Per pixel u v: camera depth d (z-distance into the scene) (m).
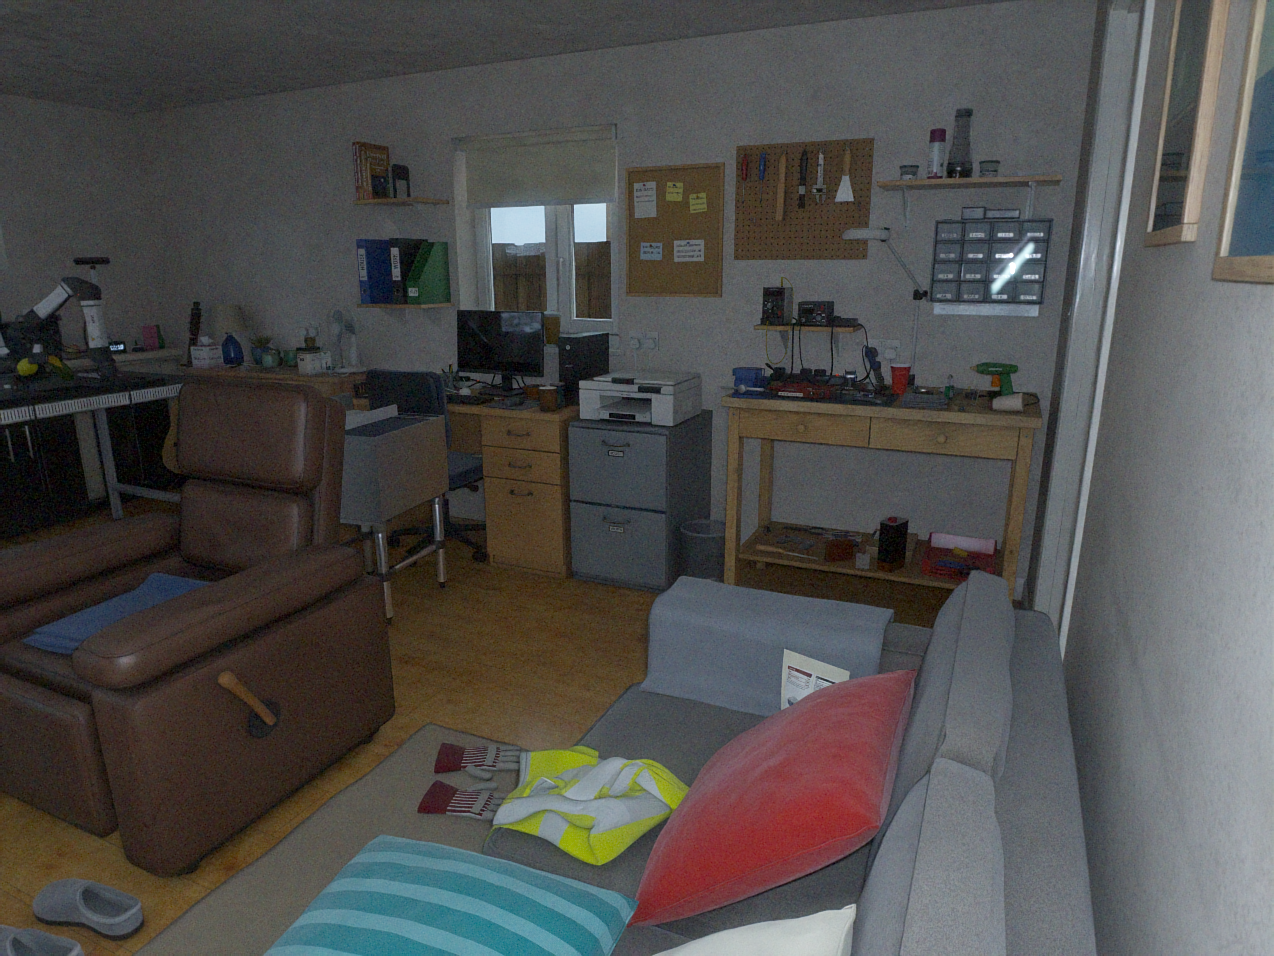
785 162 3.209
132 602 2.090
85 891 1.726
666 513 3.276
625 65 3.451
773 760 1.119
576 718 2.446
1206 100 0.868
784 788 1.045
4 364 3.023
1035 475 3.165
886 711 1.165
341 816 1.989
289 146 4.311
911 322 3.222
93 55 3.434
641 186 3.540
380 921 0.958
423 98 3.900
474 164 3.933
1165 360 1.008
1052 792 0.936
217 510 2.255
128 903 1.672
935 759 0.887
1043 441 3.124
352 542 3.402
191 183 4.678
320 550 2.086
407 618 3.148
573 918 1.004
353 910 0.983
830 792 0.988
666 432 3.195
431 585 3.476
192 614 1.715
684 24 3.118
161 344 4.959
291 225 4.435
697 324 3.598
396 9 2.910
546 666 2.767
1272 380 0.601
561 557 3.505
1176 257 1.004
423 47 3.423
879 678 1.251
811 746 1.099
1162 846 0.754
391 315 4.143
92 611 2.031
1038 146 2.894
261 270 4.608
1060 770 0.982
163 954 1.573
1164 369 1.008
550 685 2.640
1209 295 0.819
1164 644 0.847
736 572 3.215
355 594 2.147
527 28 3.165
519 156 3.824
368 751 2.276
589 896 1.049
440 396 3.455
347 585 2.168
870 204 3.179
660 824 1.321
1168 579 0.864
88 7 2.797
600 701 2.542
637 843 1.287
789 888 1.194
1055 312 3.000
